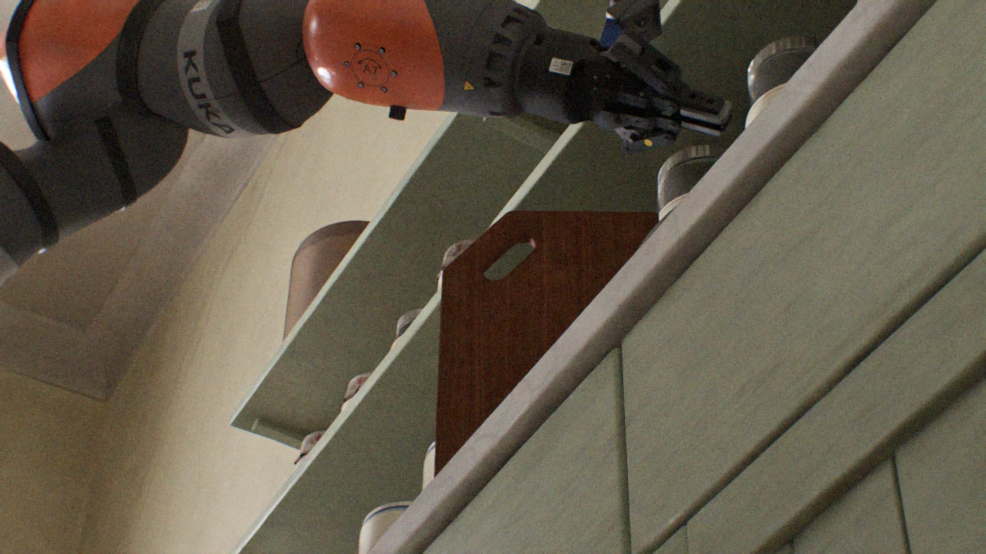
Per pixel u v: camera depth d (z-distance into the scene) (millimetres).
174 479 4019
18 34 1749
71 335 4938
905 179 833
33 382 4905
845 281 849
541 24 1562
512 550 1073
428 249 2426
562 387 1085
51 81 1751
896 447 780
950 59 835
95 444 4884
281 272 3817
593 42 1538
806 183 913
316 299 2515
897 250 819
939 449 753
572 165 1915
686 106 1500
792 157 936
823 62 919
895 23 884
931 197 809
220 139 4412
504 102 1546
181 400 4219
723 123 1492
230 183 4463
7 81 1793
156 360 4611
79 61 1724
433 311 2082
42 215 1773
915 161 831
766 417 870
